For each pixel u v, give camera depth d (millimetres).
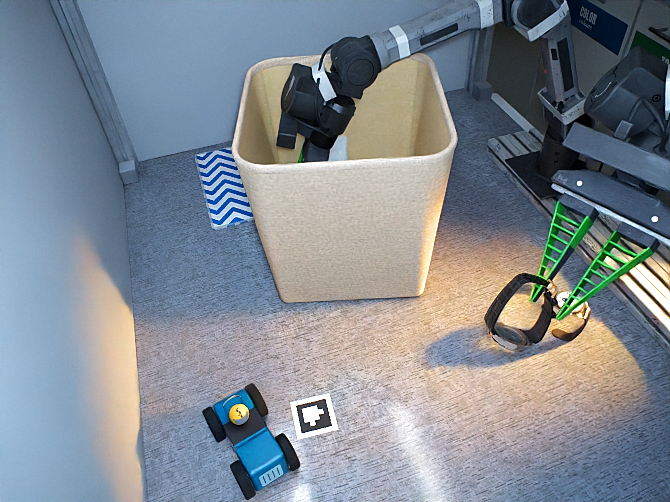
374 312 944
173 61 1165
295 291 928
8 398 429
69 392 562
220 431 765
